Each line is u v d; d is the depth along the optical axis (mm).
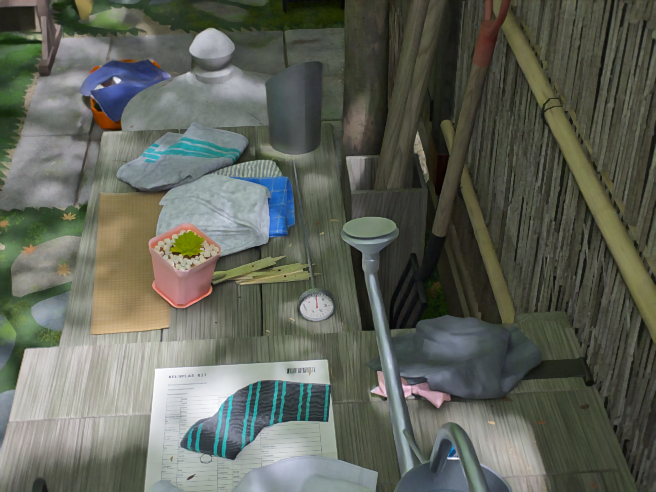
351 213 2313
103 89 3322
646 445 1389
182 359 1248
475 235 2304
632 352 1439
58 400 1194
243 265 1505
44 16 3661
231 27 3945
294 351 1258
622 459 1136
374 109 2412
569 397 1192
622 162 1432
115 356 1253
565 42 1682
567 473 1105
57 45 3796
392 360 1049
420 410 1177
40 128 3341
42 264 2757
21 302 2632
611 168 1477
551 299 1863
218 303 1455
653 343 1347
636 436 1418
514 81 2038
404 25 3372
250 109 1996
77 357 1252
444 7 2048
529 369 1212
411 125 2204
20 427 1160
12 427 1160
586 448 1129
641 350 1407
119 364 1242
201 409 1180
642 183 1366
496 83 2206
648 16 1303
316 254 1546
